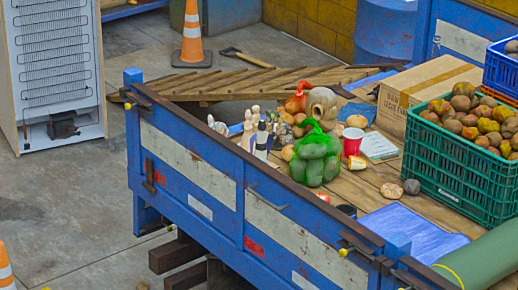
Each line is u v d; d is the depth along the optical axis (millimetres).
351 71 5184
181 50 7158
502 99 4130
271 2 7509
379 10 5694
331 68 5427
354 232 3119
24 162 5855
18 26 5556
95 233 5258
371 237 3081
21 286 4864
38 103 5848
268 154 4288
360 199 3999
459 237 3722
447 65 4560
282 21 7476
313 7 7151
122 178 5725
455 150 3905
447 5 4825
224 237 3763
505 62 4058
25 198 5529
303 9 7244
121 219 5373
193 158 3765
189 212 3903
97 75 5929
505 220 3794
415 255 3625
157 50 7204
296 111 4403
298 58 7128
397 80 4420
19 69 5698
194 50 6970
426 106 4041
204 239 3874
